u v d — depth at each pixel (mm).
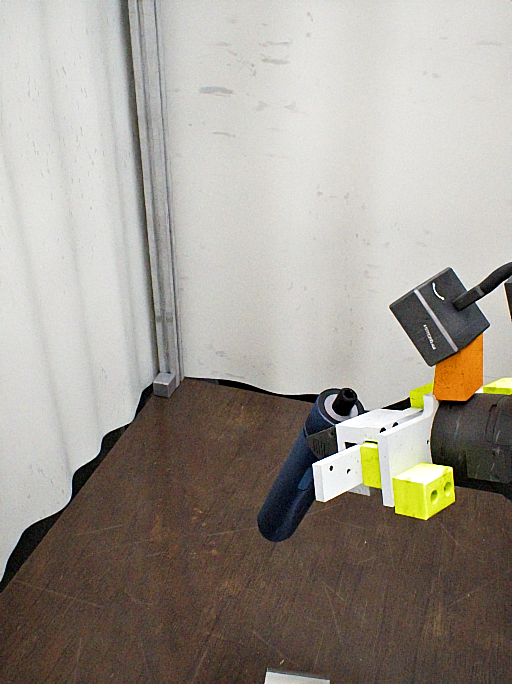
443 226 848
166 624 699
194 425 983
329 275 936
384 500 357
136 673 652
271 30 778
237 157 880
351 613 712
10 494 763
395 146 802
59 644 678
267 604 721
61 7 680
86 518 825
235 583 744
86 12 711
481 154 789
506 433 346
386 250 874
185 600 725
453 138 788
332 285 942
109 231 834
